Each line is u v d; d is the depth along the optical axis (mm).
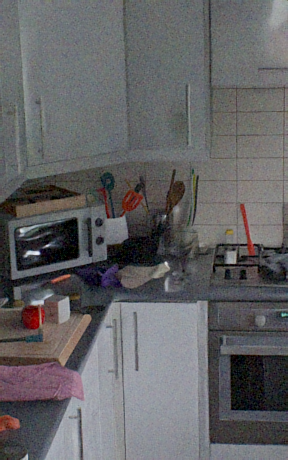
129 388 3857
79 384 2952
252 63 3767
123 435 3911
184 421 3868
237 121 4152
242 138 4168
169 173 4240
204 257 4152
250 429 3845
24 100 3557
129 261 4110
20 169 3360
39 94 3593
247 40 3747
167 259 4137
